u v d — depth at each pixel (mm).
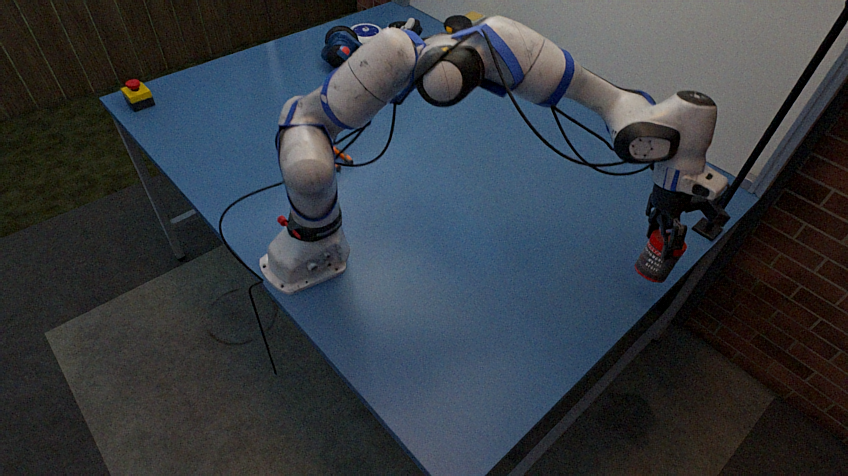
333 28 1903
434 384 1100
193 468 1740
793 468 1832
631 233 1428
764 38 1384
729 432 1909
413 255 1339
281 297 1232
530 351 1164
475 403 1076
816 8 1275
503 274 1310
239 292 2228
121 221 2473
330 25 2167
